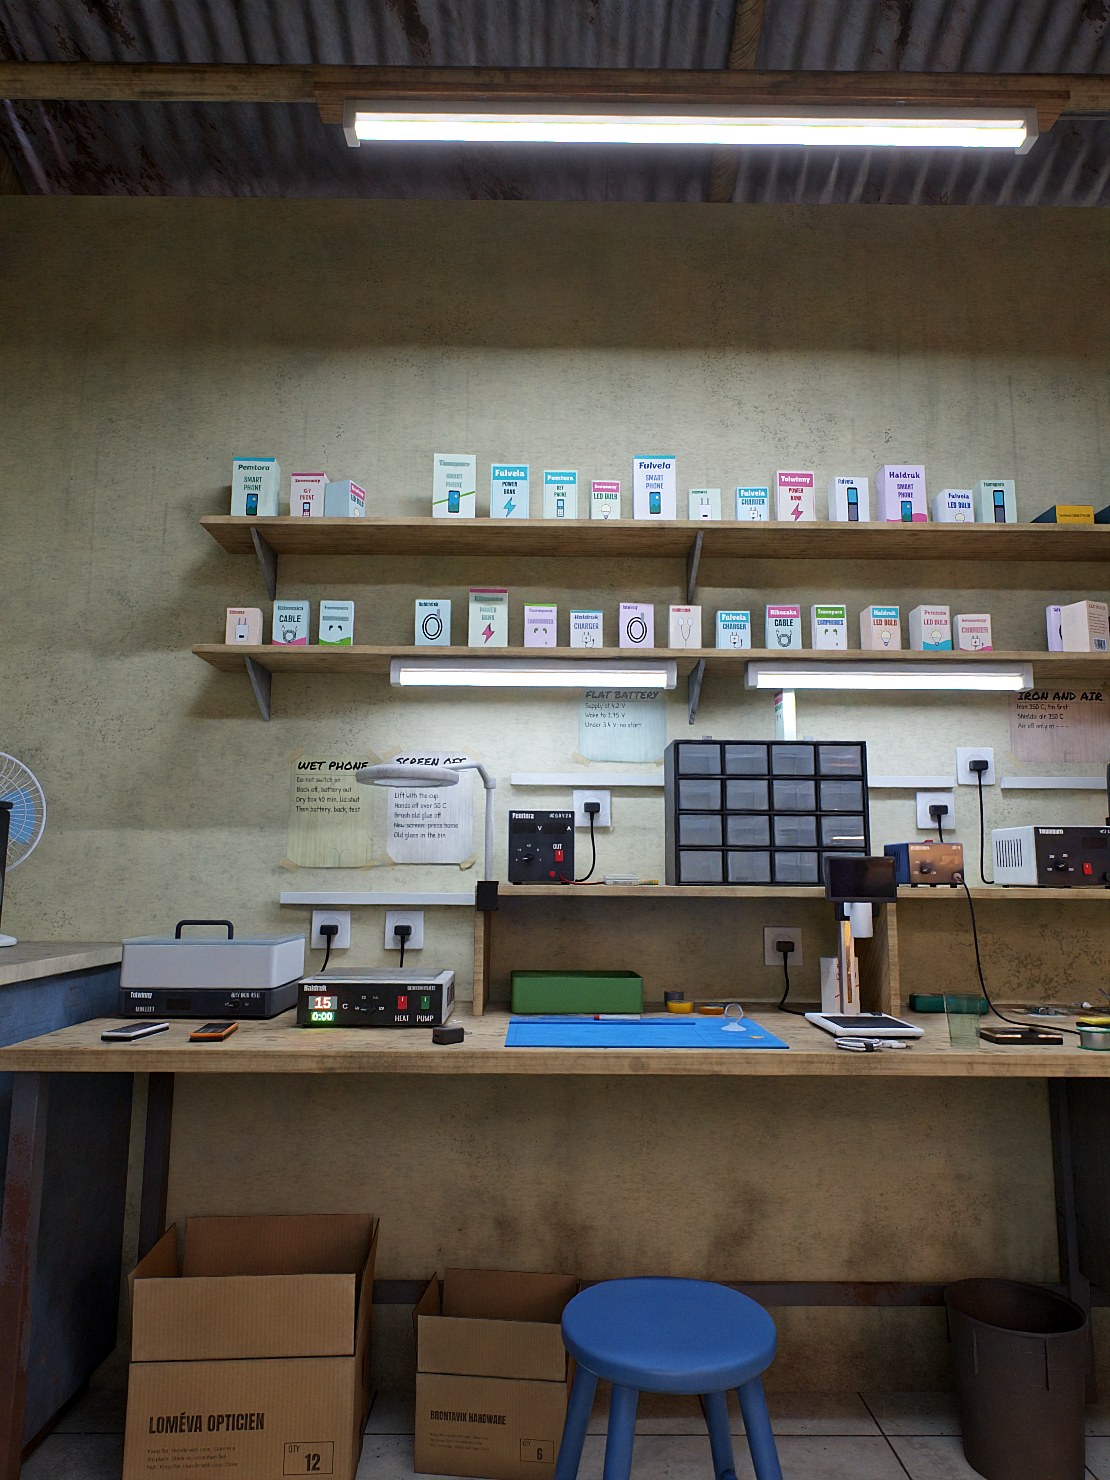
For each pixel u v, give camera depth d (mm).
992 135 1682
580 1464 1744
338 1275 1668
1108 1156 1889
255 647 2012
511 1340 1721
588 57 2216
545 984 1900
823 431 2303
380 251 2362
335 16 2155
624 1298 1391
